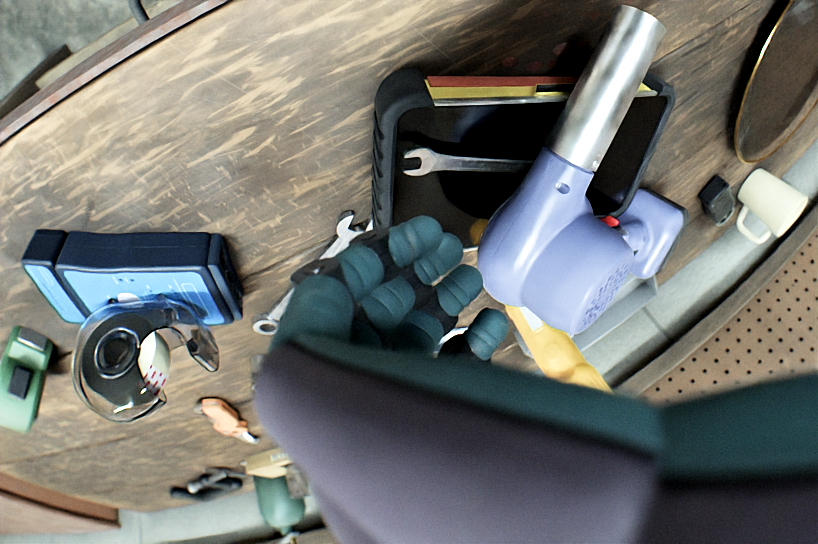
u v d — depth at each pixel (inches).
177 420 7.20
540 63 10.54
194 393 7.49
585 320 7.44
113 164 4.96
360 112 8.21
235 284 7.12
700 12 13.55
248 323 8.17
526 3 9.56
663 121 12.15
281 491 9.93
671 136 15.90
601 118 8.42
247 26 6.16
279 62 6.77
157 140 5.55
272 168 7.37
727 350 19.30
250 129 6.81
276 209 7.73
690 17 13.34
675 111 15.26
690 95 15.41
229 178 6.79
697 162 18.37
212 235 6.76
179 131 5.83
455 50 9.00
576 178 8.21
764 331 19.68
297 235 8.29
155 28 5.10
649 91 11.36
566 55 10.93
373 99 8.28
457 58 9.11
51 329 3.82
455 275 4.87
